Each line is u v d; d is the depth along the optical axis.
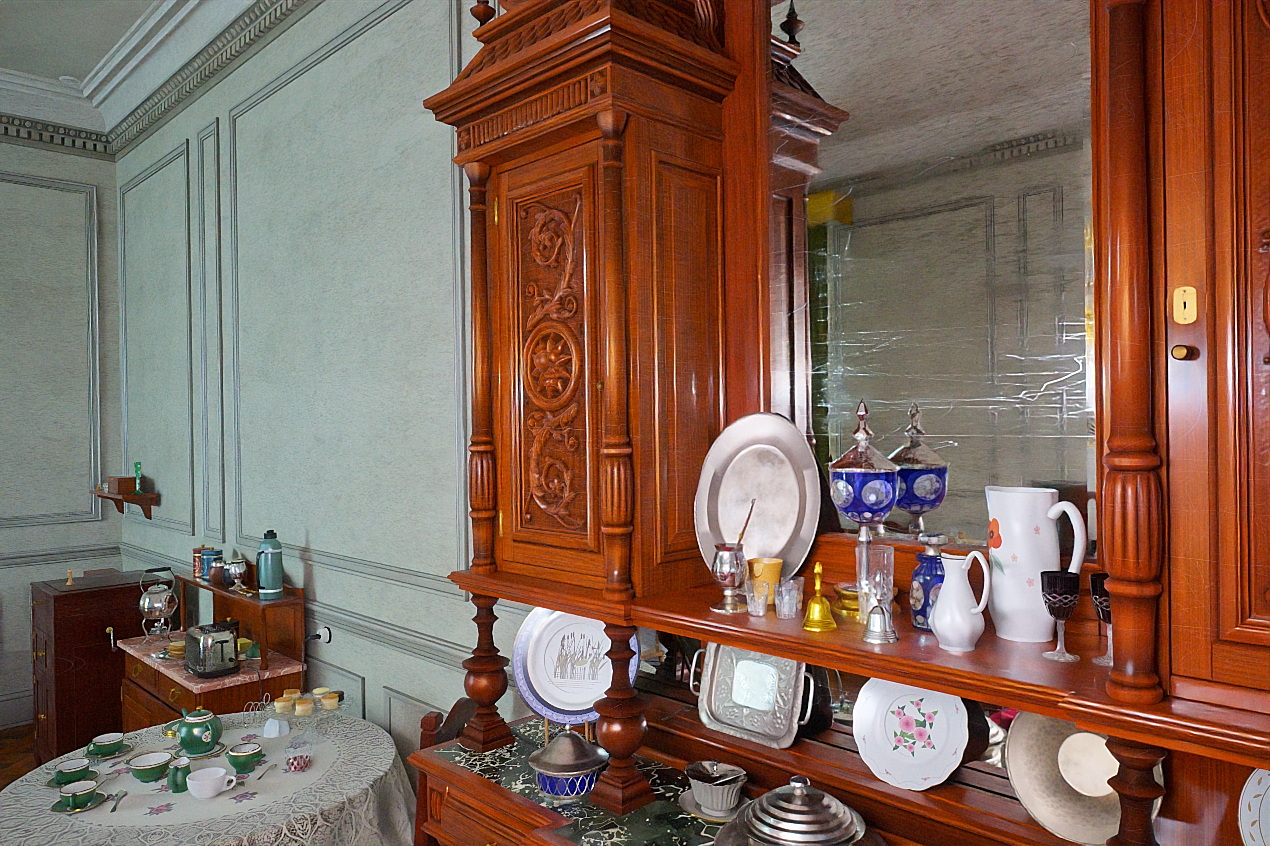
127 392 5.746
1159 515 1.124
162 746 2.989
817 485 1.864
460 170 2.957
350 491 3.564
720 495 1.955
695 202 1.958
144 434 5.500
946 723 1.670
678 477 1.911
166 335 5.175
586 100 1.845
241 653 3.936
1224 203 1.079
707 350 1.983
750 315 1.981
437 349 3.090
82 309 5.721
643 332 1.847
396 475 3.302
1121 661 1.134
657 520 1.865
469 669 2.137
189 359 4.857
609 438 1.812
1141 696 1.112
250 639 4.155
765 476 1.933
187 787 2.622
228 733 3.107
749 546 1.894
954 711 1.659
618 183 1.821
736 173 2.005
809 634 1.501
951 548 1.661
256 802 2.533
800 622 1.591
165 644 4.119
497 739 2.156
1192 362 1.122
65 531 5.644
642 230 1.847
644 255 1.851
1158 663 1.153
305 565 3.871
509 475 2.158
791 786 1.599
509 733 2.183
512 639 2.798
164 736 3.086
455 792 2.046
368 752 2.905
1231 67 1.074
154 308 5.329
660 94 1.889
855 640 1.456
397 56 3.260
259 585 3.692
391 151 3.299
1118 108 1.131
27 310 5.509
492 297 2.199
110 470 5.828
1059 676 1.239
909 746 1.705
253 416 4.265
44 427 5.568
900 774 1.685
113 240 5.851
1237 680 1.091
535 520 2.083
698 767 1.795
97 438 5.768
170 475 5.154
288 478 3.987
